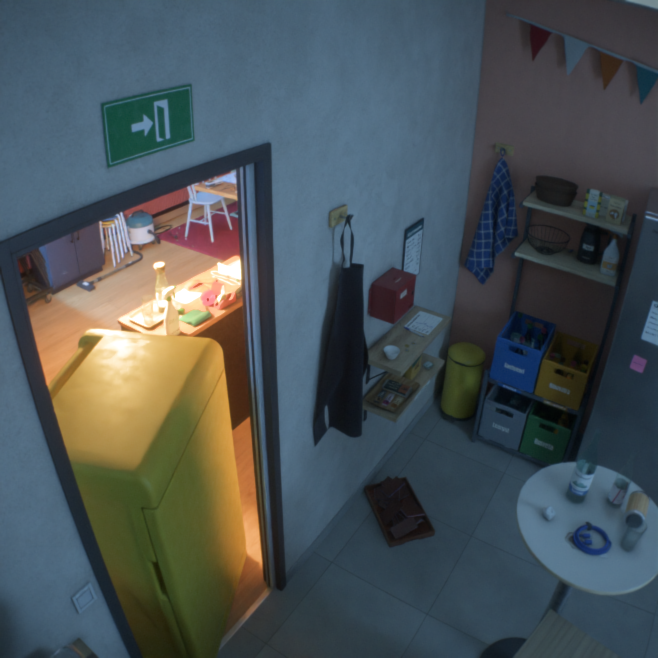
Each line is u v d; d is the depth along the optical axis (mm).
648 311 2594
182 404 2017
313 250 2184
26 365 1217
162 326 3251
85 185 1235
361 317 2412
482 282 3787
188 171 1493
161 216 7175
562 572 1652
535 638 1734
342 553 3061
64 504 1441
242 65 1550
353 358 2506
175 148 1441
